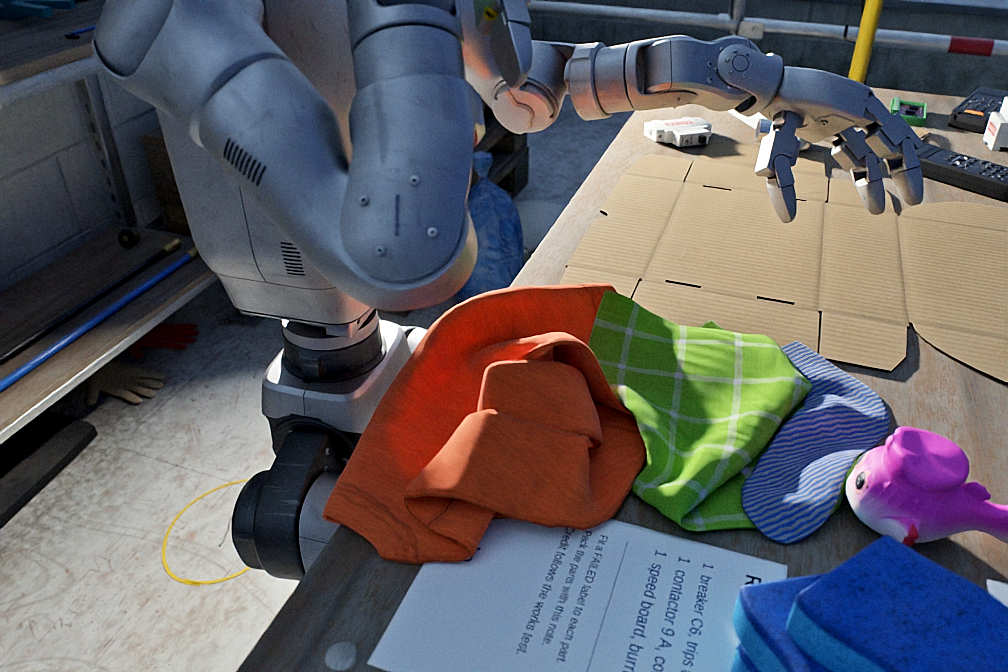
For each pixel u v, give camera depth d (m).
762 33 2.493
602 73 0.694
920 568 0.346
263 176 0.388
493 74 0.722
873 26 1.673
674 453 0.546
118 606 1.396
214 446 1.748
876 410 0.599
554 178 2.999
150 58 0.401
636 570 0.477
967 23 3.432
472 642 0.436
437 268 0.378
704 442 0.549
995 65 3.478
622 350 0.648
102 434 1.780
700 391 0.609
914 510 0.466
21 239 1.952
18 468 1.633
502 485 0.498
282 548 0.648
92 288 1.888
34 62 1.373
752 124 1.141
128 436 1.775
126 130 2.202
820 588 0.337
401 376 0.593
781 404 0.575
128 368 1.961
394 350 0.738
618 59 0.688
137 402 1.862
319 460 0.678
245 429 1.796
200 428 1.799
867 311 0.717
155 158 2.191
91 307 1.816
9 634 1.345
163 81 0.401
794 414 0.572
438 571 0.477
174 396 1.896
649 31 3.928
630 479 0.529
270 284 0.599
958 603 0.330
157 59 0.399
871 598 0.332
